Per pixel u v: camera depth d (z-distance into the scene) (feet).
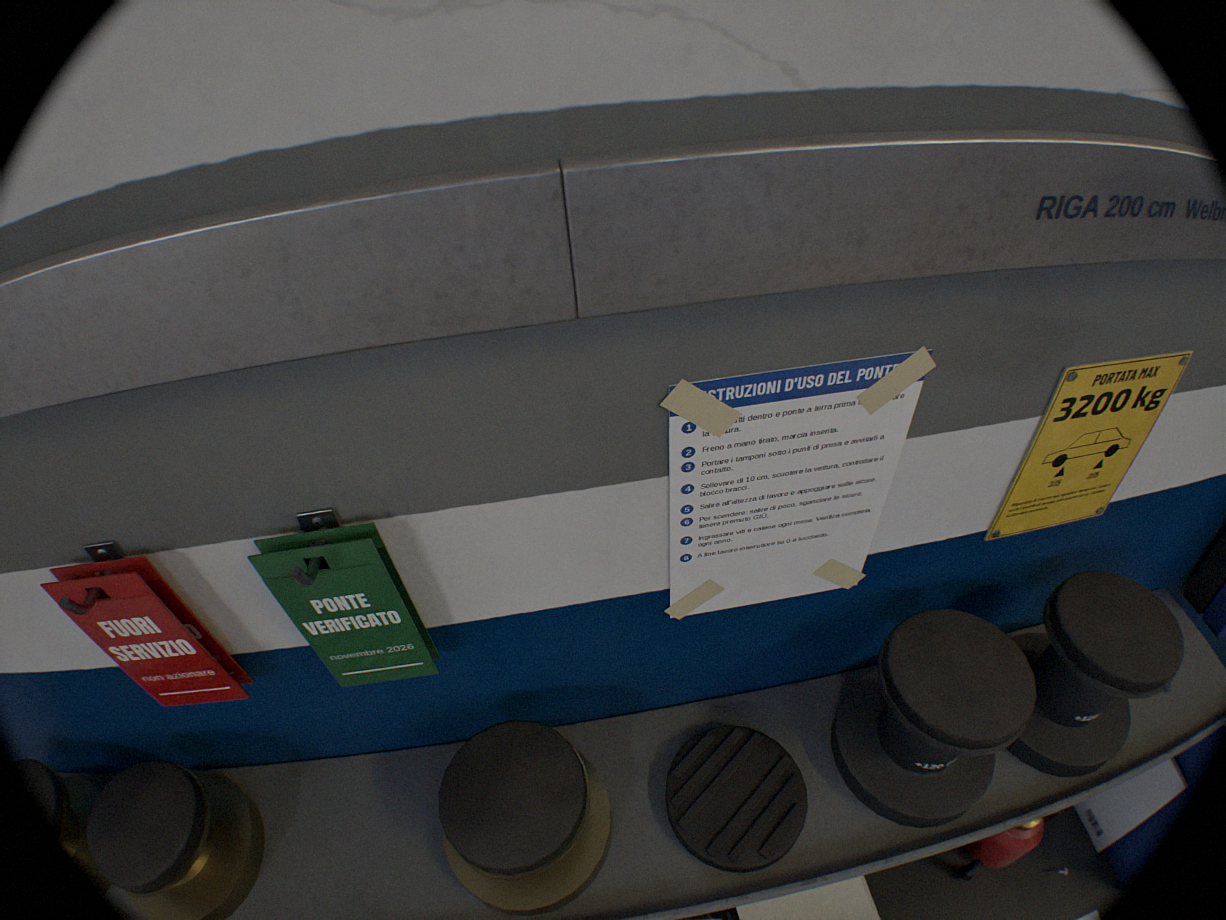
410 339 0.768
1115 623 1.323
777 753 1.565
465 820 1.270
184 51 0.588
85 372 0.714
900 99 0.749
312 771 1.642
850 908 1.884
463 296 0.742
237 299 0.696
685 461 1.112
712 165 0.685
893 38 0.697
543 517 1.160
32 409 0.730
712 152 0.679
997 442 1.224
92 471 0.927
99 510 0.982
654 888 1.374
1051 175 0.743
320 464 0.997
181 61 0.594
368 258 0.693
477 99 0.686
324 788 1.603
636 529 1.224
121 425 0.883
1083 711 1.417
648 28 0.662
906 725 1.258
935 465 1.238
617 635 1.466
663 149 0.701
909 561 1.458
